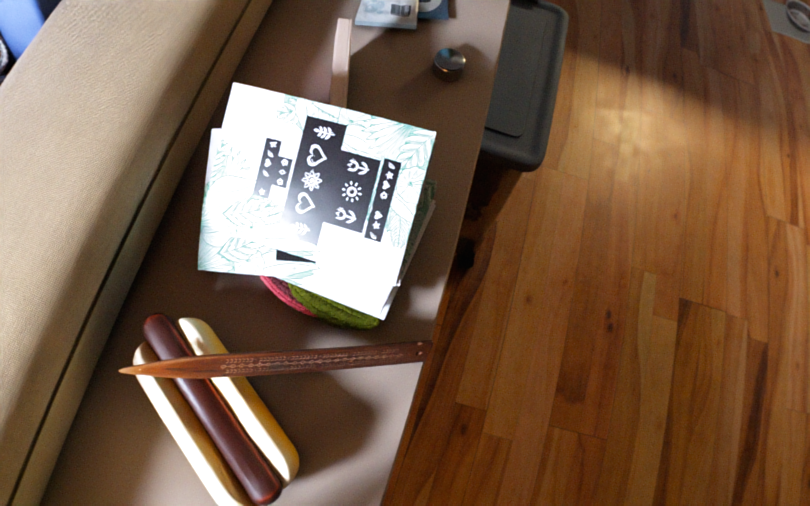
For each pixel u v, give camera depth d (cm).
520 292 125.2
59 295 36.7
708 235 130.9
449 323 122.3
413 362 44.1
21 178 39.8
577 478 107.1
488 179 102.9
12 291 36.0
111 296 42.6
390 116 54.6
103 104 42.6
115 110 42.3
